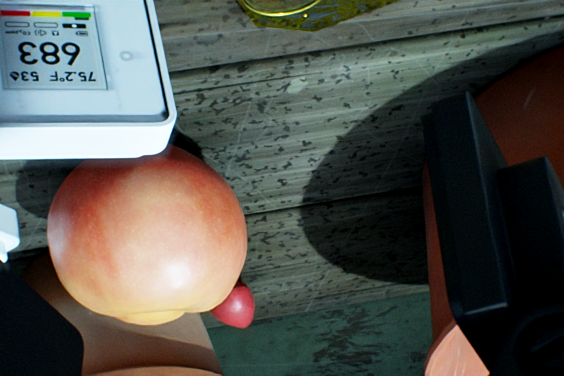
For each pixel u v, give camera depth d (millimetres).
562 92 490
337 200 591
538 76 502
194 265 466
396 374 672
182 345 540
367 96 513
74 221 471
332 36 473
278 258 624
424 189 562
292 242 612
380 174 571
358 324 688
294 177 559
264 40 466
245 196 565
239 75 483
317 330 686
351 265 647
